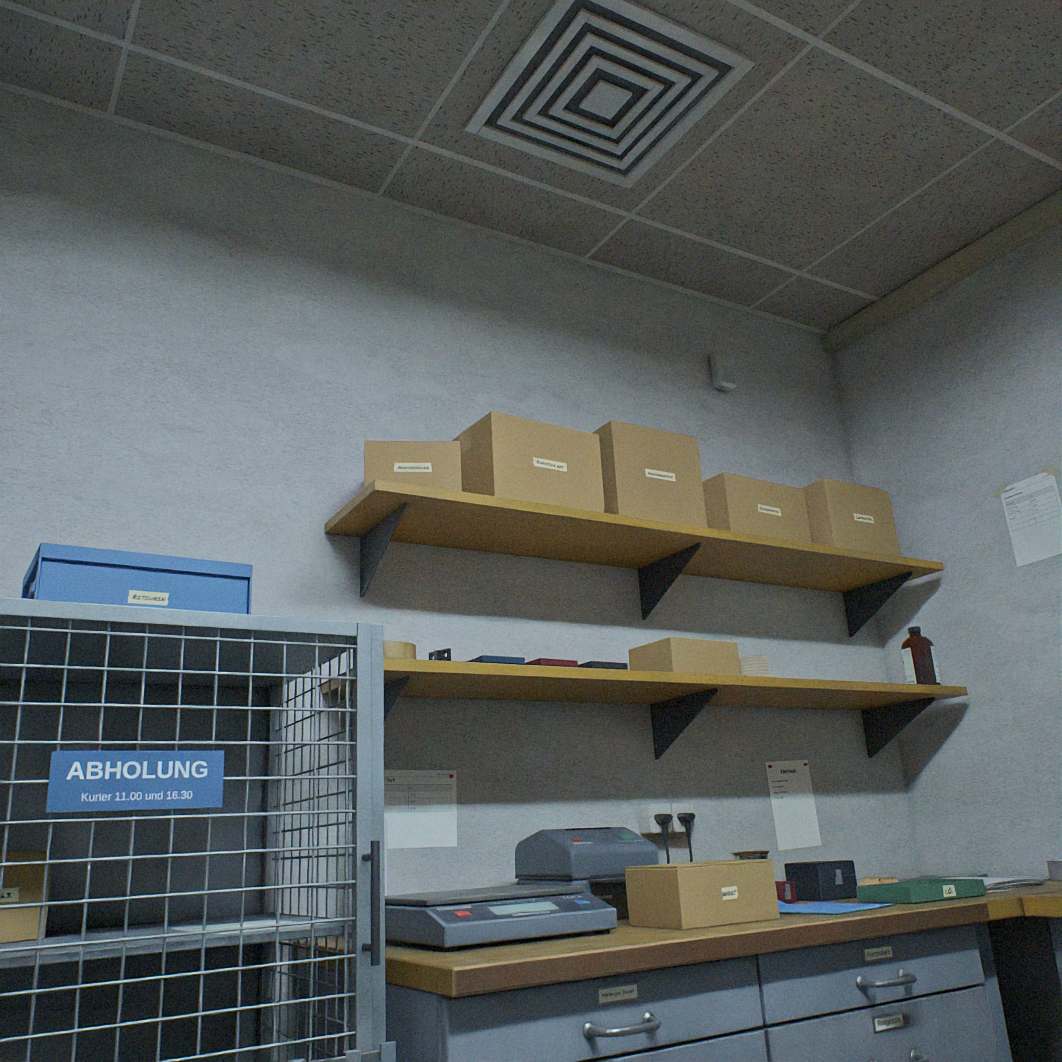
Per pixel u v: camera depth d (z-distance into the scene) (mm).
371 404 2141
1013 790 2382
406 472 1893
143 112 2008
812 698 2353
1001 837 2395
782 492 2388
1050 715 2324
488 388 2321
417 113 2054
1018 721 2391
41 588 1351
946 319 2710
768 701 2361
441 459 1913
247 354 2024
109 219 1956
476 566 2156
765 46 1931
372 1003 1266
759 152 2232
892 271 2744
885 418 2854
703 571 2442
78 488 1770
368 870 1291
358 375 2147
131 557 1422
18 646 1385
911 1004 1608
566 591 2261
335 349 2136
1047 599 2364
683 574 2464
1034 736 2352
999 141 2242
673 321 2728
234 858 1709
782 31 1897
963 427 2622
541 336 2457
